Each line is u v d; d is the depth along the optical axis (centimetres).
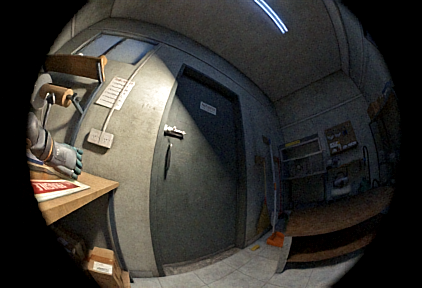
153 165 57.6
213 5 70.2
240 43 136.8
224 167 106.2
